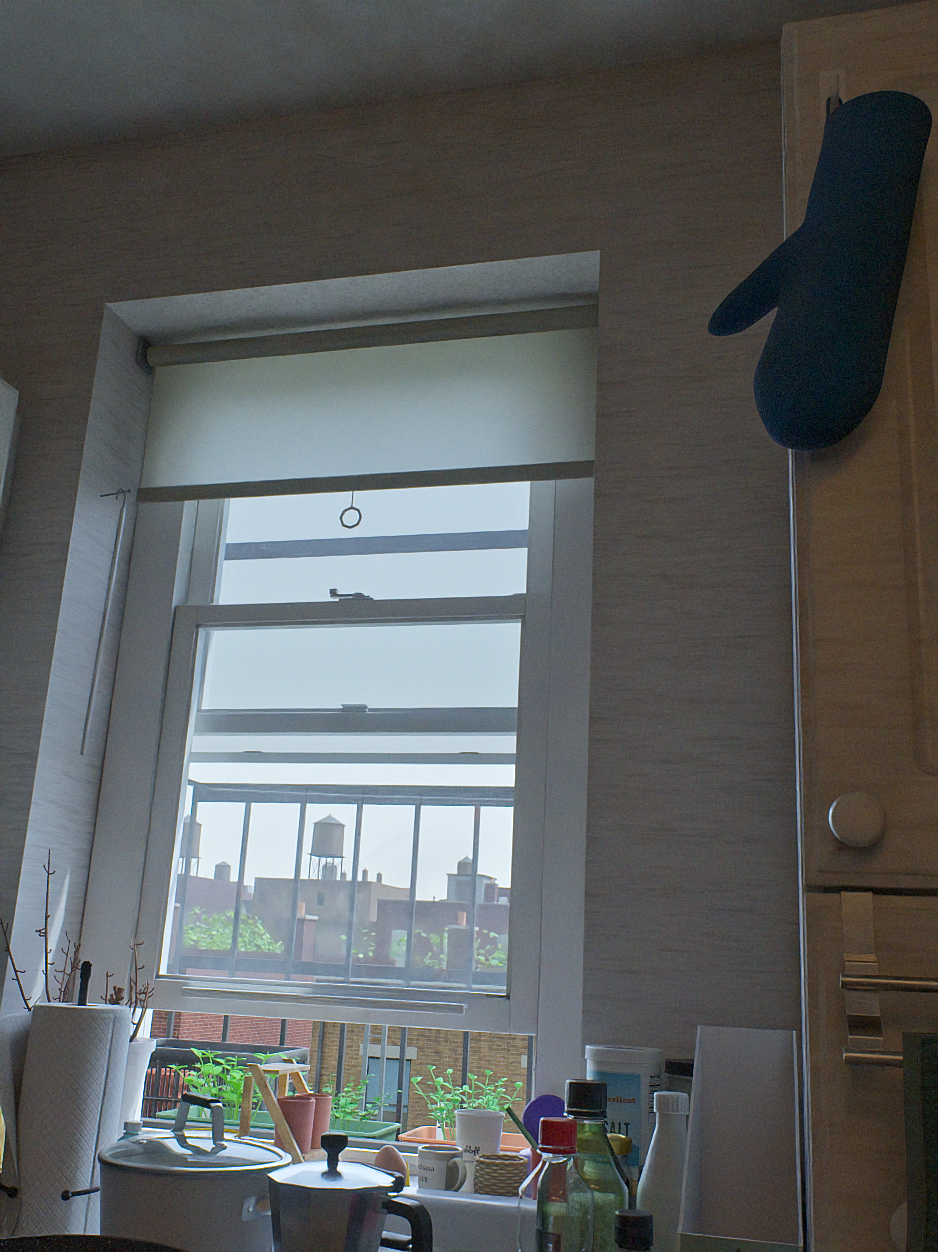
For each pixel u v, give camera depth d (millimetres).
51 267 2011
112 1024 1400
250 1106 1555
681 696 1534
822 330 894
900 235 905
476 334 1900
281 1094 1663
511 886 1708
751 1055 1101
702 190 1727
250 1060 2461
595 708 1559
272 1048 2728
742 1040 1107
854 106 939
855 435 935
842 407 883
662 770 1514
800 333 906
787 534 1555
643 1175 1124
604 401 1676
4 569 1866
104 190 2027
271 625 1924
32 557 1858
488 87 1877
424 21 1757
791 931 1422
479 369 1898
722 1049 1109
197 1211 1172
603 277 1730
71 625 1847
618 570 1602
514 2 1714
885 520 910
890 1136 797
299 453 1942
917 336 949
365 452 1911
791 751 1479
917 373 941
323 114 1948
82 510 1882
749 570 1556
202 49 1834
